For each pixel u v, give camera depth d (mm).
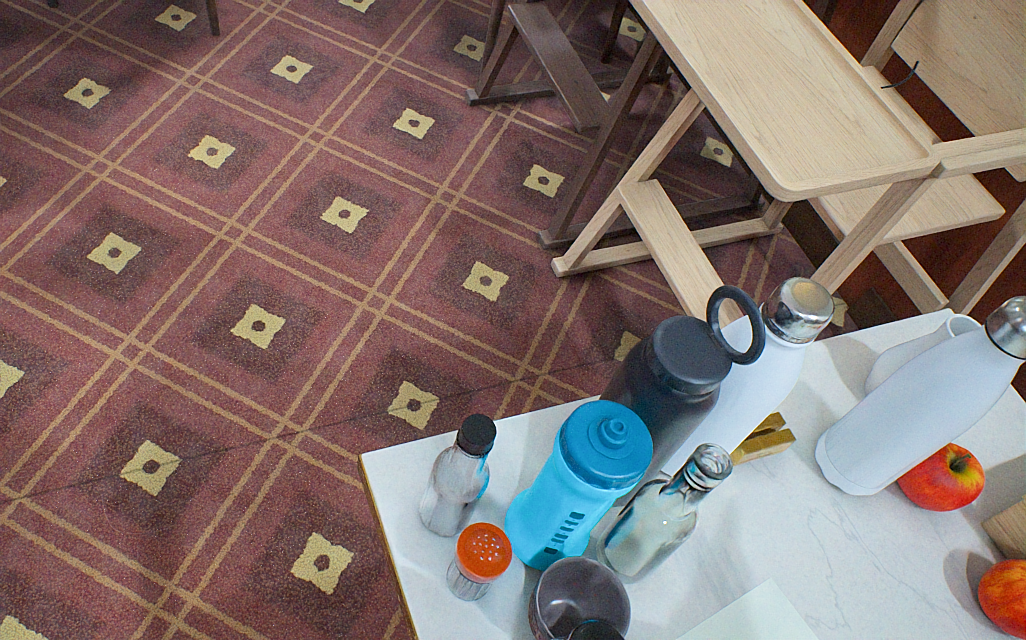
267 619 1403
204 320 1721
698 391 617
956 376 667
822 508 804
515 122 2173
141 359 1653
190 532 1470
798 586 757
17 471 1496
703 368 614
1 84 2034
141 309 1718
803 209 2013
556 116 2205
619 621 665
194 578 1427
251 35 2246
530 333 1799
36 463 1508
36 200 1846
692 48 1150
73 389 1599
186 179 1931
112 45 2159
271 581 1439
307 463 1569
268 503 1517
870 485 787
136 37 2187
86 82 2072
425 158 2060
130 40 2178
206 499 1507
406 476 772
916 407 700
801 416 861
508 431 811
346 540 1495
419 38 2322
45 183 1876
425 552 734
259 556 1461
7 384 1589
